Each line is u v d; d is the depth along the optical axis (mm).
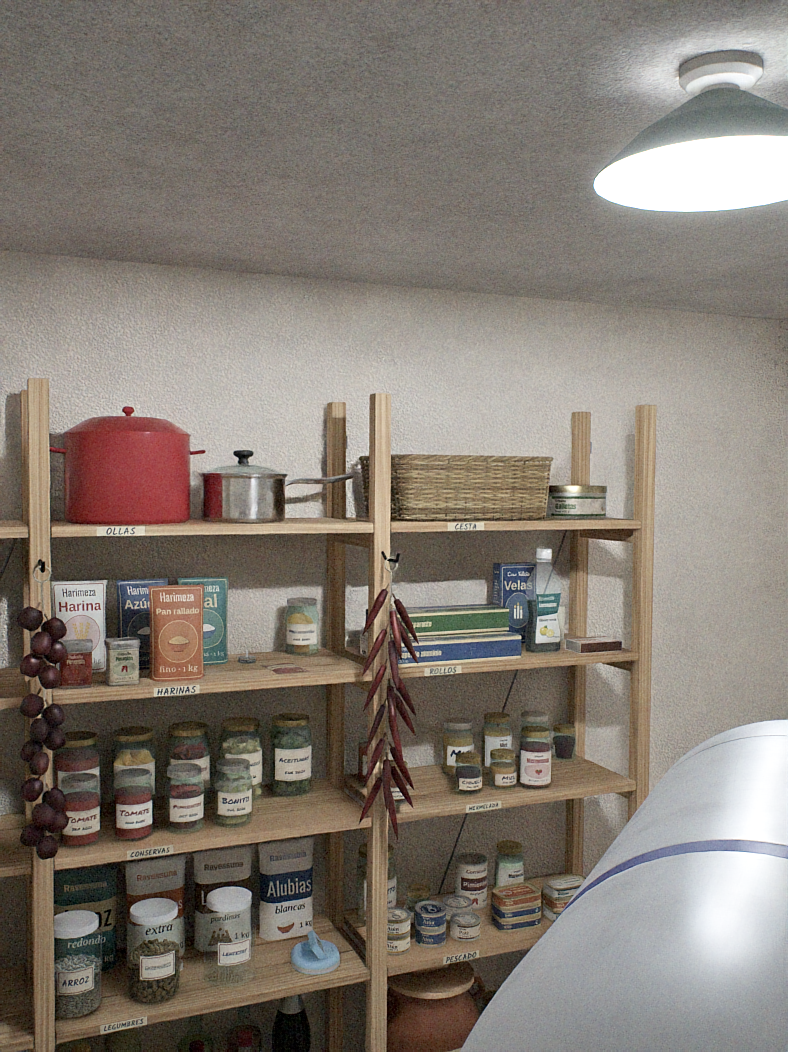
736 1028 159
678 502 2675
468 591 2441
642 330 2604
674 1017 163
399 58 1071
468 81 1131
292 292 2233
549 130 1288
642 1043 159
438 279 2253
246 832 1934
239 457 2014
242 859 2156
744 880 208
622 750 2643
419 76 1118
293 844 2210
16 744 2051
